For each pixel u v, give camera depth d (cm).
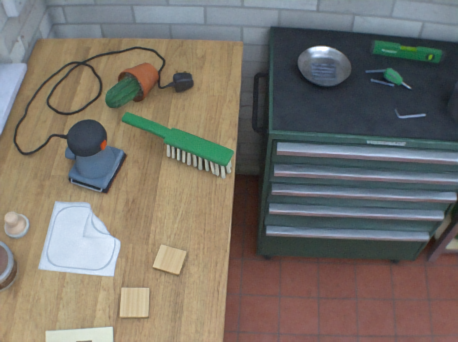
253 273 197.7
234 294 192.8
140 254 106.7
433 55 142.6
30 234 109.1
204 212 112.4
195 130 125.2
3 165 119.6
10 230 107.4
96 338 95.7
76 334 96.1
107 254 106.6
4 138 124.3
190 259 106.2
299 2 145.7
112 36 161.3
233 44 142.4
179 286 102.8
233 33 157.8
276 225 171.7
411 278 195.3
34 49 142.8
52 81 135.2
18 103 130.9
